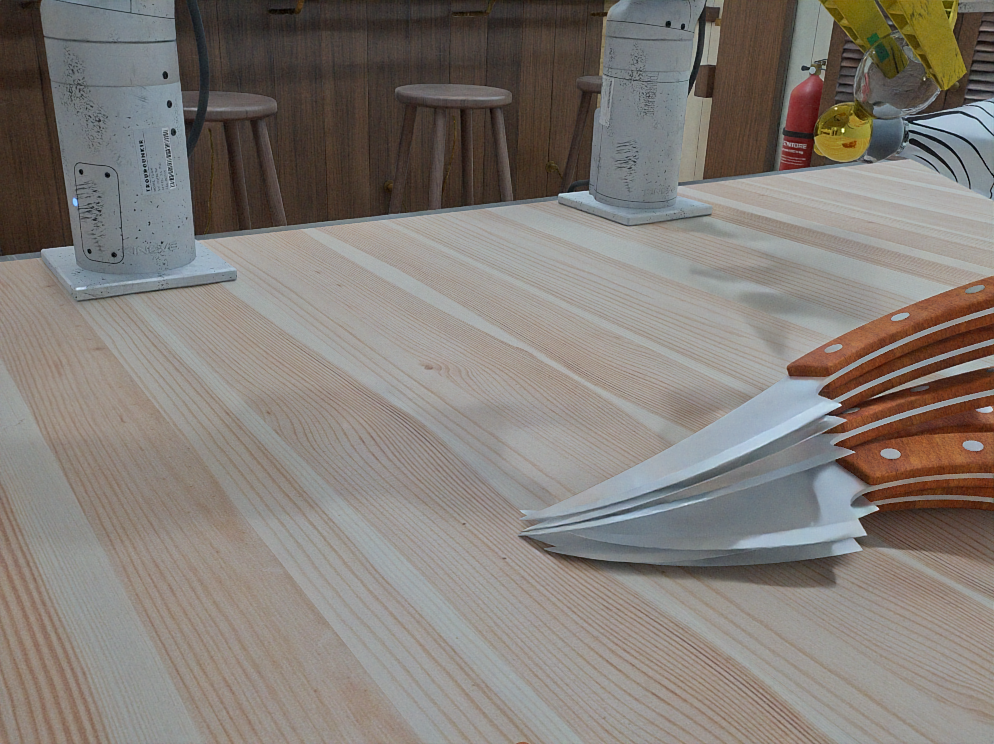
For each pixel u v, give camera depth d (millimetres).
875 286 844
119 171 732
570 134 3574
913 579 428
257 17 2705
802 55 3868
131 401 570
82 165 732
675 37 986
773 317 756
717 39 4201
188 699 342
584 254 908
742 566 432
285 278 804
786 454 450
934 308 473
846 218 1086
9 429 531
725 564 427
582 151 3644
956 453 451
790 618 398
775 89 3921
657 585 416
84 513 454
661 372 642
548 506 474
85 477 485
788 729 340
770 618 398
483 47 3190
